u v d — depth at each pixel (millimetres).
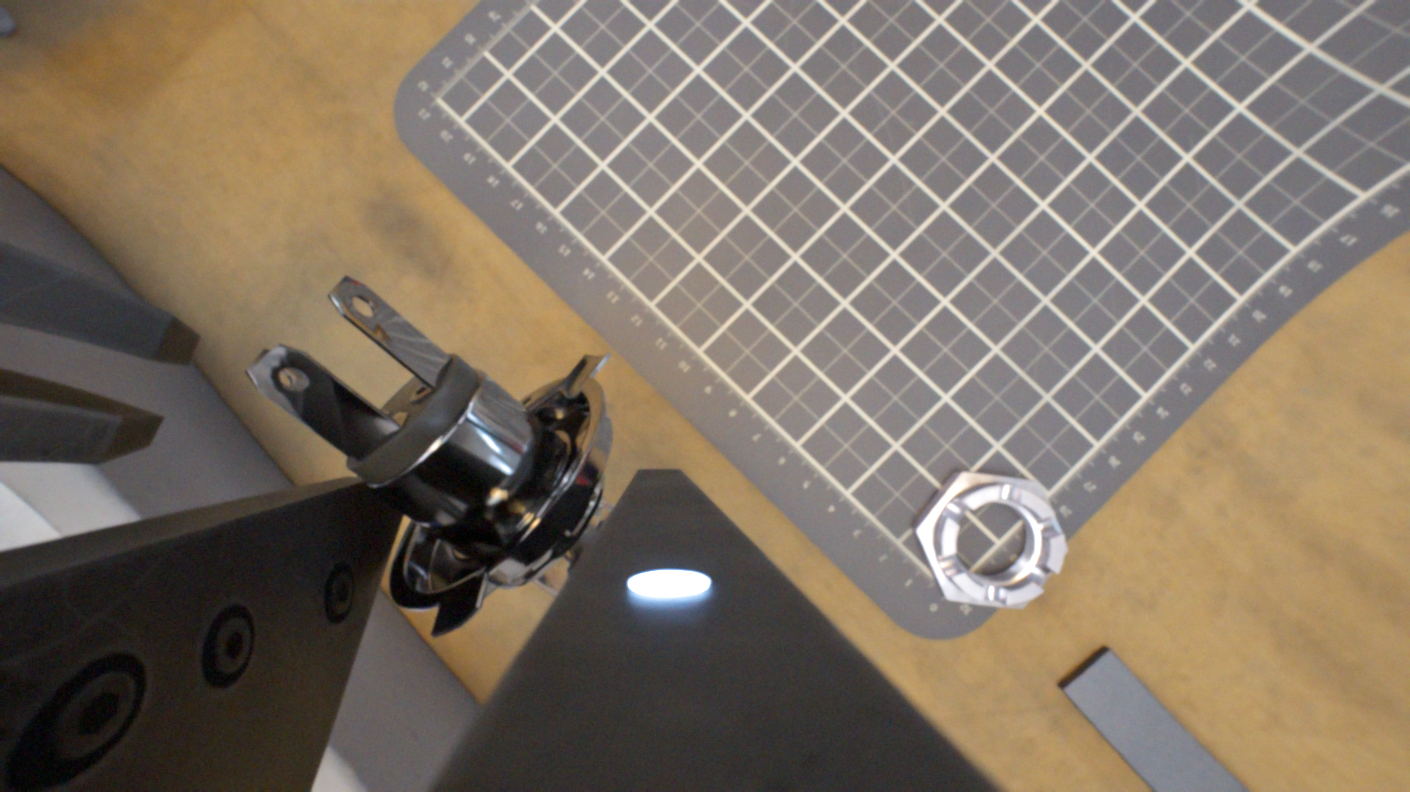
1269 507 264
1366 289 265
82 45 286
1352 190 264
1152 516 266
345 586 97
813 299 270
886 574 266
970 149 269
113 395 228
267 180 282
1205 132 266
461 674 274
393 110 278
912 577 266
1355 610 263
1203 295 265
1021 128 269
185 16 286
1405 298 265
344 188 281
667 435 274
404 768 214
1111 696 258
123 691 60
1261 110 266
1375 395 264
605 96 275
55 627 55
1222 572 264
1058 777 265
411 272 279
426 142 277
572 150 275
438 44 278
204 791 70
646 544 59
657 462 274
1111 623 266
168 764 65
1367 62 265
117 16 286
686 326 272
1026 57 269
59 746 56
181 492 221
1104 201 267
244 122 284
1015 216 268
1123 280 266
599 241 274
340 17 283
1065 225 267
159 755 64
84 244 280
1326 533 264
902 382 268
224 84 284
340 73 282
